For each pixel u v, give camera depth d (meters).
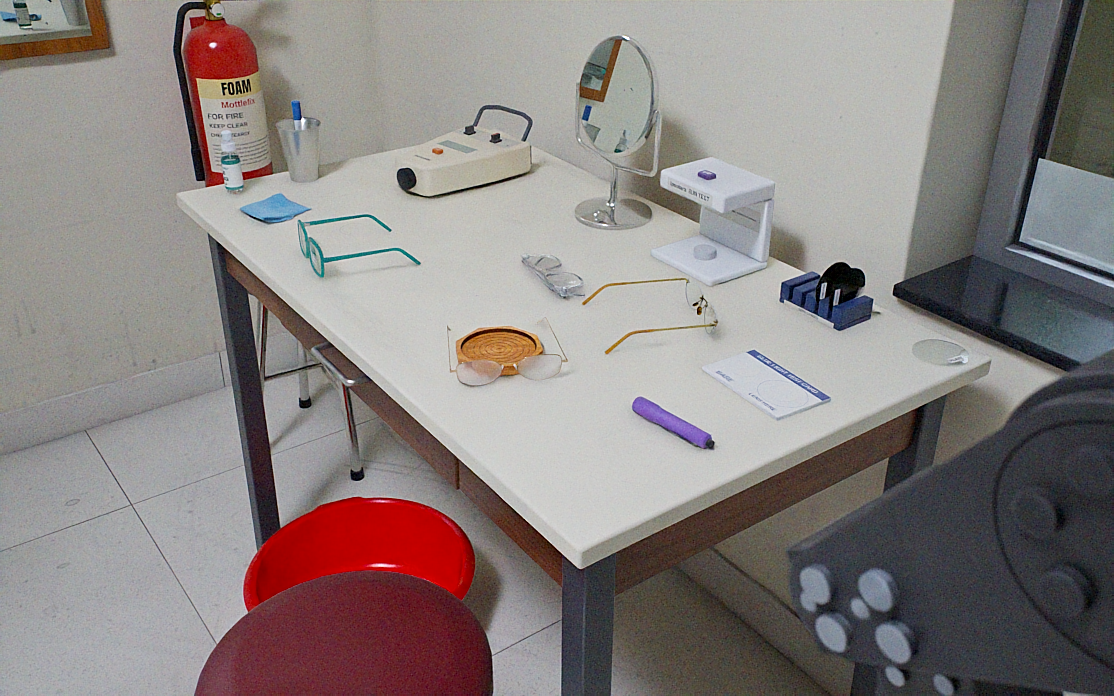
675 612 1.996
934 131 1.388
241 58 2.240
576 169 1.894
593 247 1.595
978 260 1.533
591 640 1.102
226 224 1.662
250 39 2.278
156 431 2.521
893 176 1.443
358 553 2.089
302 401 2.598
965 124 1.422
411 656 1.225
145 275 2.474
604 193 1.791
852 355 1.311
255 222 1.670
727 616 1.989
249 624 1.277
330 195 1.774
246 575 1.883
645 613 1.993
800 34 1.508
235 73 2.242
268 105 2.488
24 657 1.912
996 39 1.388
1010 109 1.449
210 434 2.509
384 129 2.666
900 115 1.409
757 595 1.920
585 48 1.914
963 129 1.424
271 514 2.051
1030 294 1.438
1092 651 0.225
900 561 0.260
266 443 1.983
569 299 1.442
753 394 1.220
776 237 1.650
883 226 1.479
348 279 1.493
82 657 1.909
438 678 1.197
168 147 2.393
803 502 1.767
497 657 1.897
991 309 1.399
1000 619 0.241
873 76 1.427
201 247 2.525
